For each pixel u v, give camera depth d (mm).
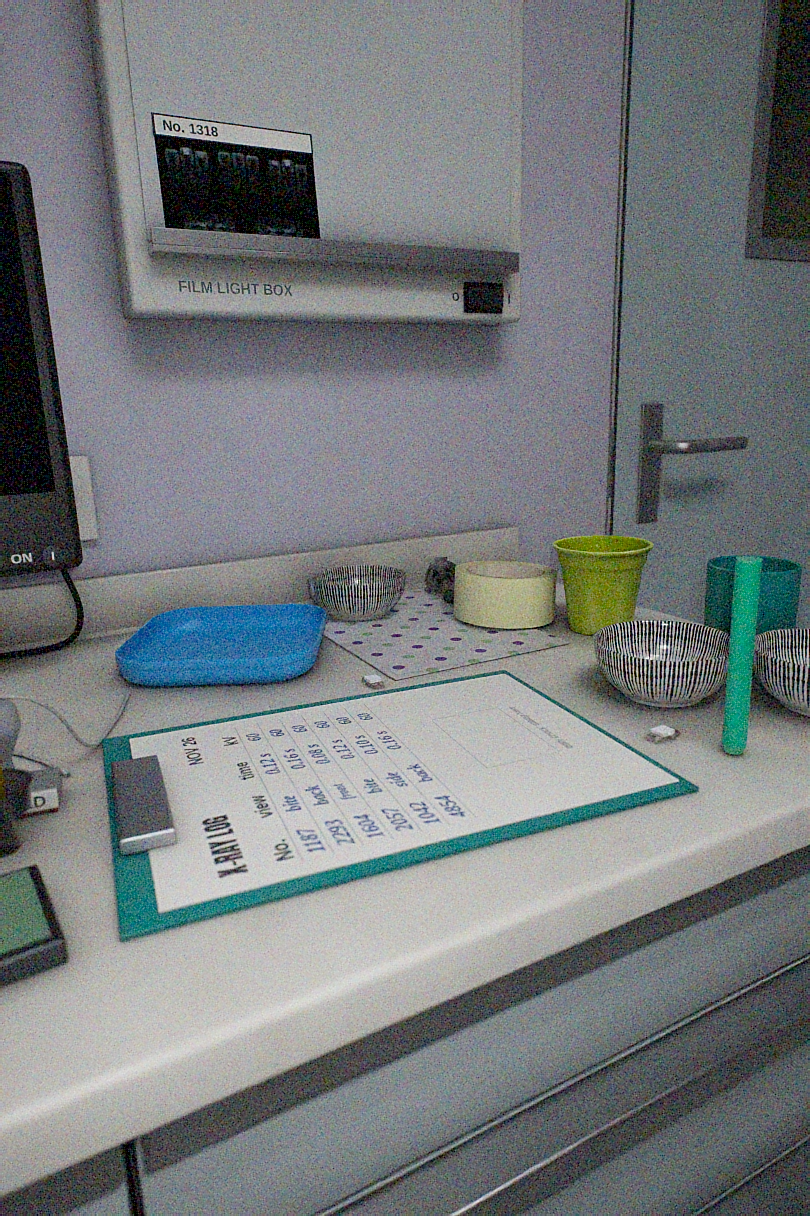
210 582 857
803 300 1227
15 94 698
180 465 829
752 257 1158
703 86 1052
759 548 1300
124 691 653
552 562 1093
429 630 790
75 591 780
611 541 803
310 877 385
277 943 343
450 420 970
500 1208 405
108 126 698
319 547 923
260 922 357
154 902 369
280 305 788
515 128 868
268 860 399
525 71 921
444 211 848
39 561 629
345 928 352
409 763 500
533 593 773
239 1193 365
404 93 801
